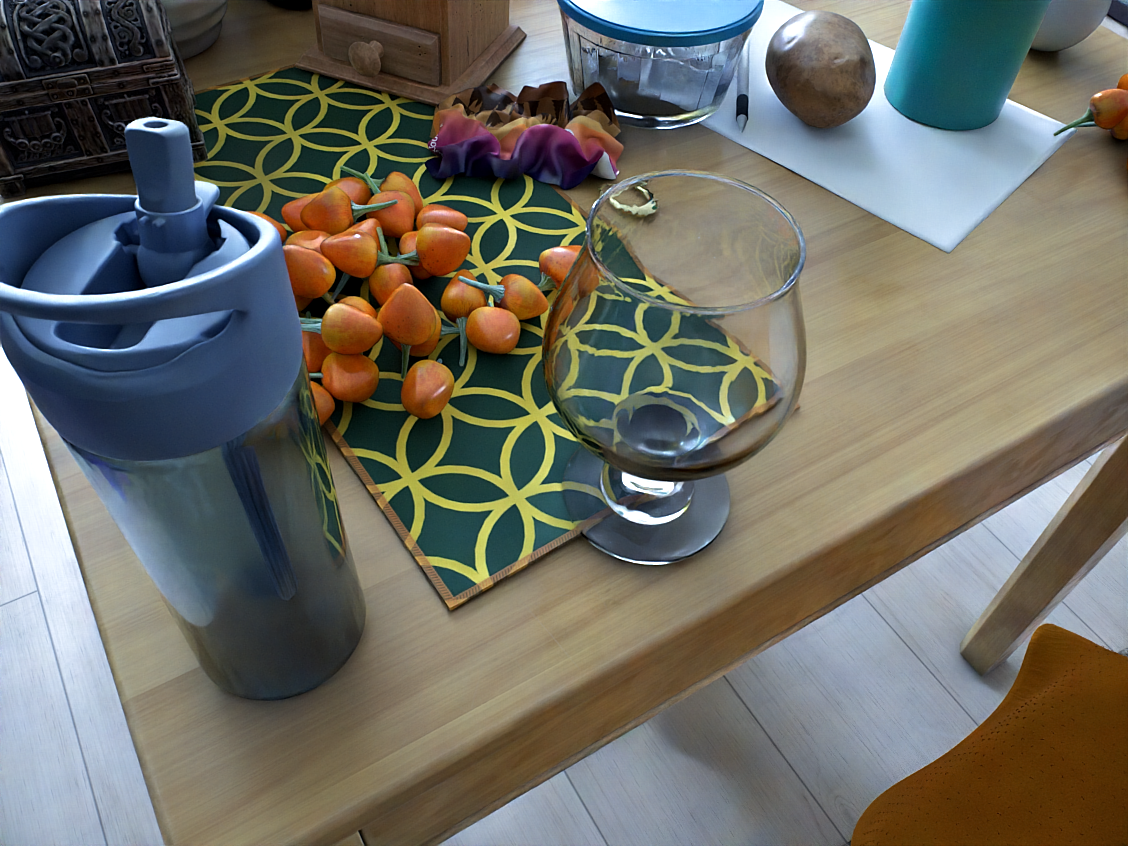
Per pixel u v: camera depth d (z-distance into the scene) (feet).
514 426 1.565
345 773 1.189
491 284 1.794
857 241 1.954
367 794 1.173
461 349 1.653
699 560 1.423
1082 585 4.310
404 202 1.791
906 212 2.028
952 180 2.113
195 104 2.127
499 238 1.885
